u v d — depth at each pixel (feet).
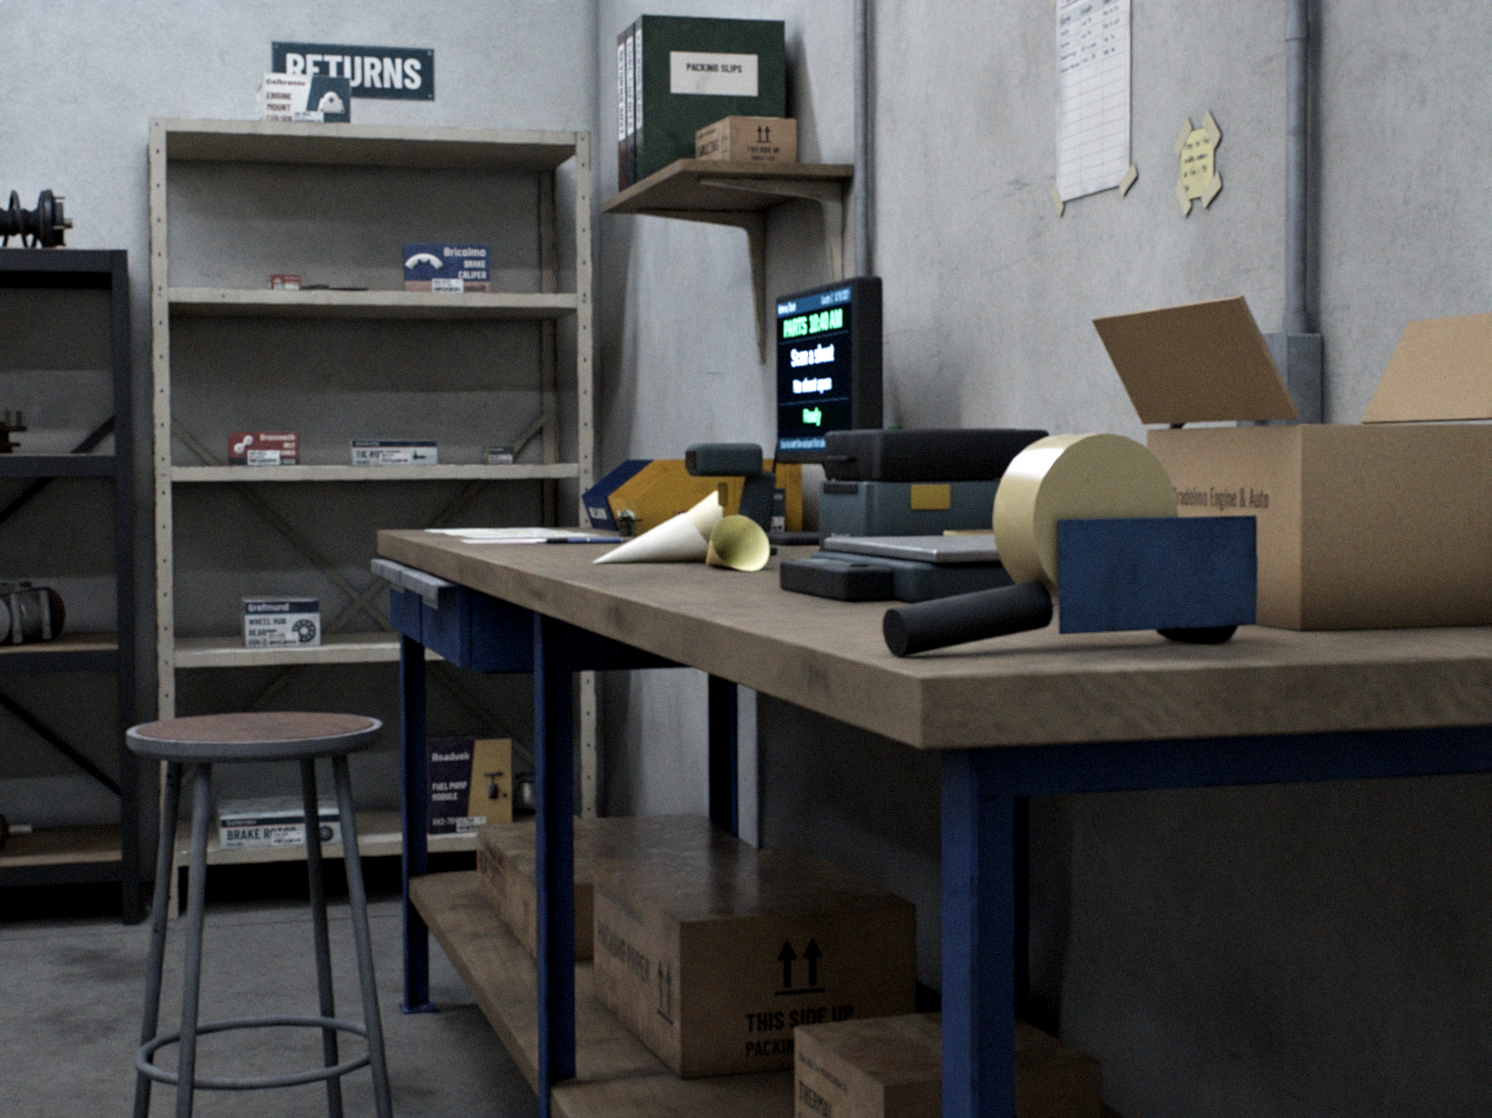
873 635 5.116
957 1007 4.350
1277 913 7.607
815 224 12.566
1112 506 4.692
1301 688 4.395
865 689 4.485
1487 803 6.417
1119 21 8.676
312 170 17.637
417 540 11.552
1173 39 8.251
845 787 12.207
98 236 17.207
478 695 18.162
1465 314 6.481
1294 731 4.395
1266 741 4.595
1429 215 6.652
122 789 15.793
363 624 17.882
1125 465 4.703
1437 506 5.233
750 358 13.924
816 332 10.701
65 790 17.292
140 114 17.259
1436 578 5.239
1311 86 7.299
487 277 16.742
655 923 9.246
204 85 17.384
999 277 9.931
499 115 18.033
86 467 15.652
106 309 17.243
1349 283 7.092
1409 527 5.214
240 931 15.612
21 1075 11.972
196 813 9.501
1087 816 9.110
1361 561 5.182
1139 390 5.812
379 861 17.988
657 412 16.398
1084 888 9.151
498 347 18.101
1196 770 4.553
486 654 10.320
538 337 18.189
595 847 12.095
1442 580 5.244
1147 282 8.493
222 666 17.587
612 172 17.770
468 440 18.061
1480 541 5.269
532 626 10.375
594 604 7.100
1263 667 4.370
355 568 17.847
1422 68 6.675
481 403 18.079
